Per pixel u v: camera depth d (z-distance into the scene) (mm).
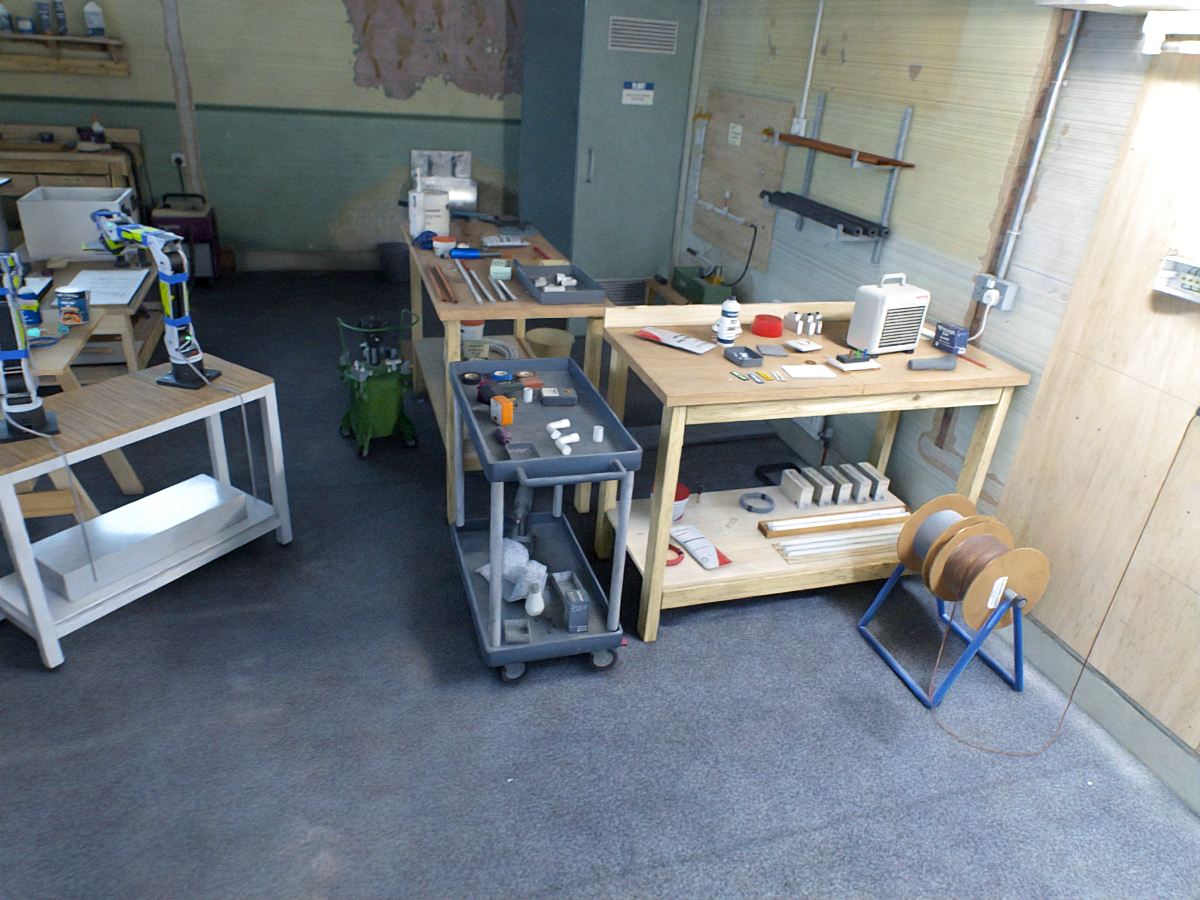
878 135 3313
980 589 2364
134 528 2633
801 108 3803
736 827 2078
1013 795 2234
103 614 2465
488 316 2849
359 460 3668
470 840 1990
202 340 4852
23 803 1992
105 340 4180
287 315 5366
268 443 2830
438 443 3873
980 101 2789
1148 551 2300
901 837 2087
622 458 2153
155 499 2796
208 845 1928
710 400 2308
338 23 5660
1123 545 2373
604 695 2463
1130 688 2385
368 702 2369
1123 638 2395
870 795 2199
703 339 2715
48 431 2267
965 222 2895
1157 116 2184
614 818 2076
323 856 1924
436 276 3167
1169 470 2198
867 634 2781
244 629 2610
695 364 2496
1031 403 2676
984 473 2804
